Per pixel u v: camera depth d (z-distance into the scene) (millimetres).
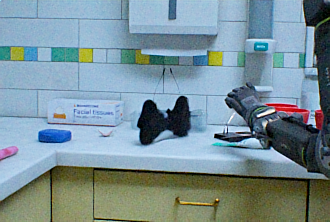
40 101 1921
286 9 1774
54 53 1895
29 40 1902
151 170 1326
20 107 1934
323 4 893
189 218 1347
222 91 1831
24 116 1936
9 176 1084
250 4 1778
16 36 1907
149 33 1790
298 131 1039
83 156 1344
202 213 1341
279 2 1775
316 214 1303
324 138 888
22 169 1148
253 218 1325
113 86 1880
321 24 912
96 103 1756
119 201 1366
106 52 1871
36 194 1289
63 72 1898
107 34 1863
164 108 1864
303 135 1012
